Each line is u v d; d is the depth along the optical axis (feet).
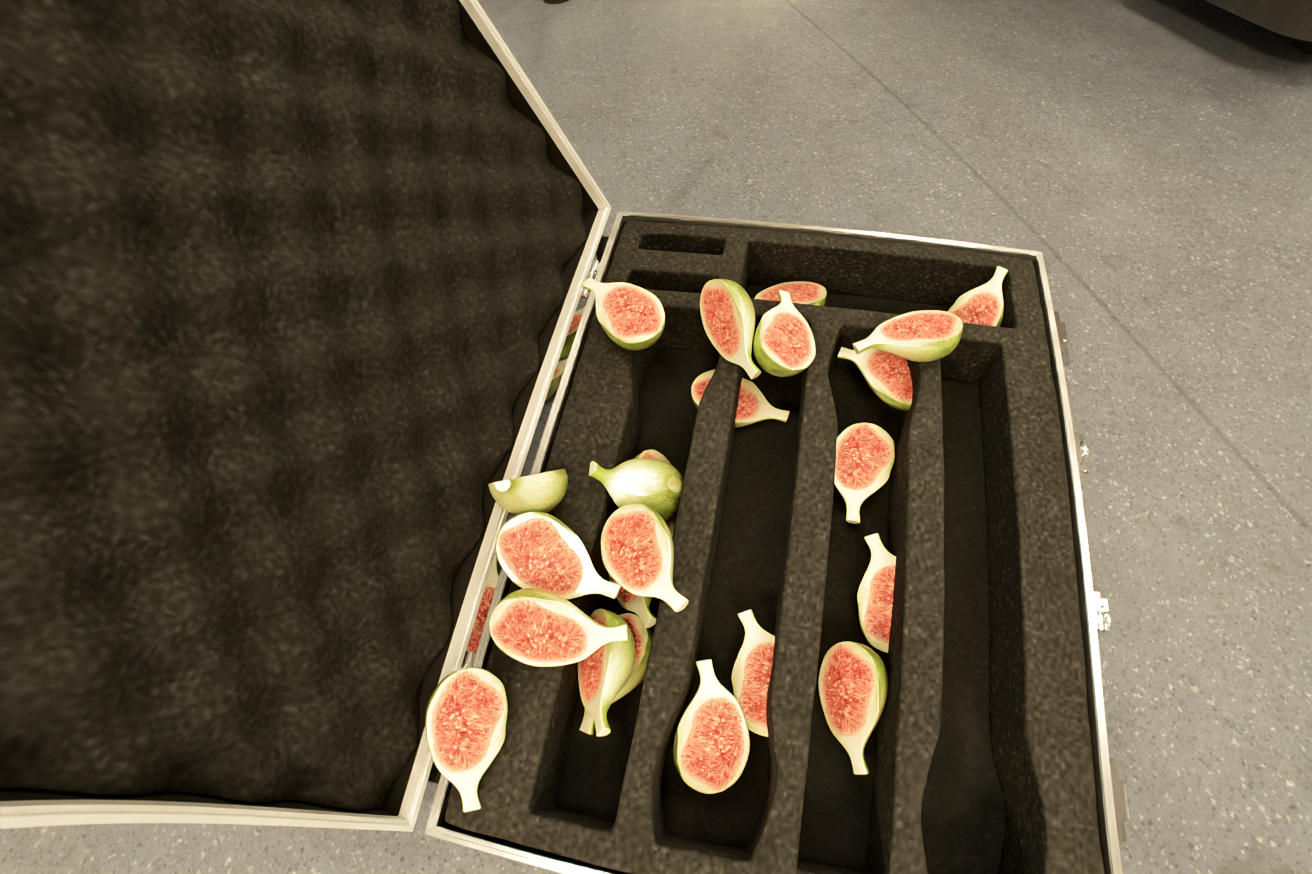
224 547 0.712
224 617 0.686
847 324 1.271
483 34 1.124
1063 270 1.531
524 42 2.342
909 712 0.898
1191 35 2.053
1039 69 2.000
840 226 1.664
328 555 0.832
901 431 1.277
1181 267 1.509
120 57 0.622
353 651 0.864
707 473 1.129
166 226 0.661
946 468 1.253
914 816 0.826
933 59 2.064
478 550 1.074
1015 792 0.900
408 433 0.958
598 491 1.129
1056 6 2.215
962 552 1.163
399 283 0.976
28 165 0.552
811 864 0.899
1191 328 1.410
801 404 1.247
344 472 0.856
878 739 0.992
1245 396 1.305
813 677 0.939
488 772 0.900
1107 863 0.776
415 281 1.001
